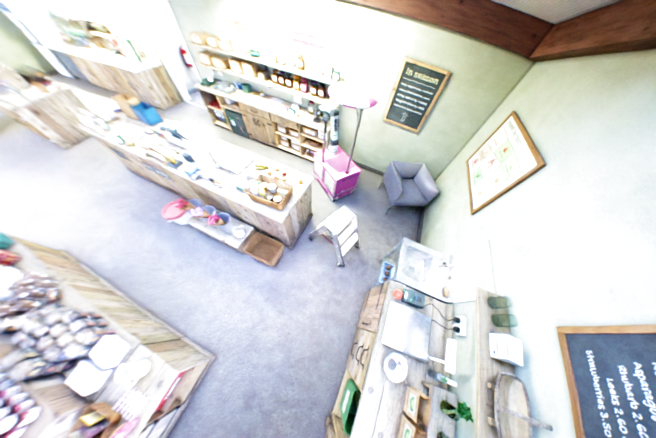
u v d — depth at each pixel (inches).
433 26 69.39
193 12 98.90
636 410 17.17
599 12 36.96
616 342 21.53
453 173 103.74
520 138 58.45
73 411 36.74
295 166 138.08
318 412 64.80
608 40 33.26
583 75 42.06
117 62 132.60
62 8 120.91
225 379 66.11
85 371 41.51
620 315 22.55
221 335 73.90
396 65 85.59
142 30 119.71
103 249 84.43
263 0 83.30
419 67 82.00
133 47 126.70
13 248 57.35
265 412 62.59
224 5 90.70
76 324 43.97
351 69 94.82
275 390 66.68
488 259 52.88
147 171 98.14
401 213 126.93
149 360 49.03
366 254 105.35
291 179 83.12
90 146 120.86
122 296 73.19
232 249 95.43
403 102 97.14
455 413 37.63
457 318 52.71
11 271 50.36
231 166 77.44
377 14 73.16
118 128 86.70
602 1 34.80
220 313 78.36
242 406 62.51
